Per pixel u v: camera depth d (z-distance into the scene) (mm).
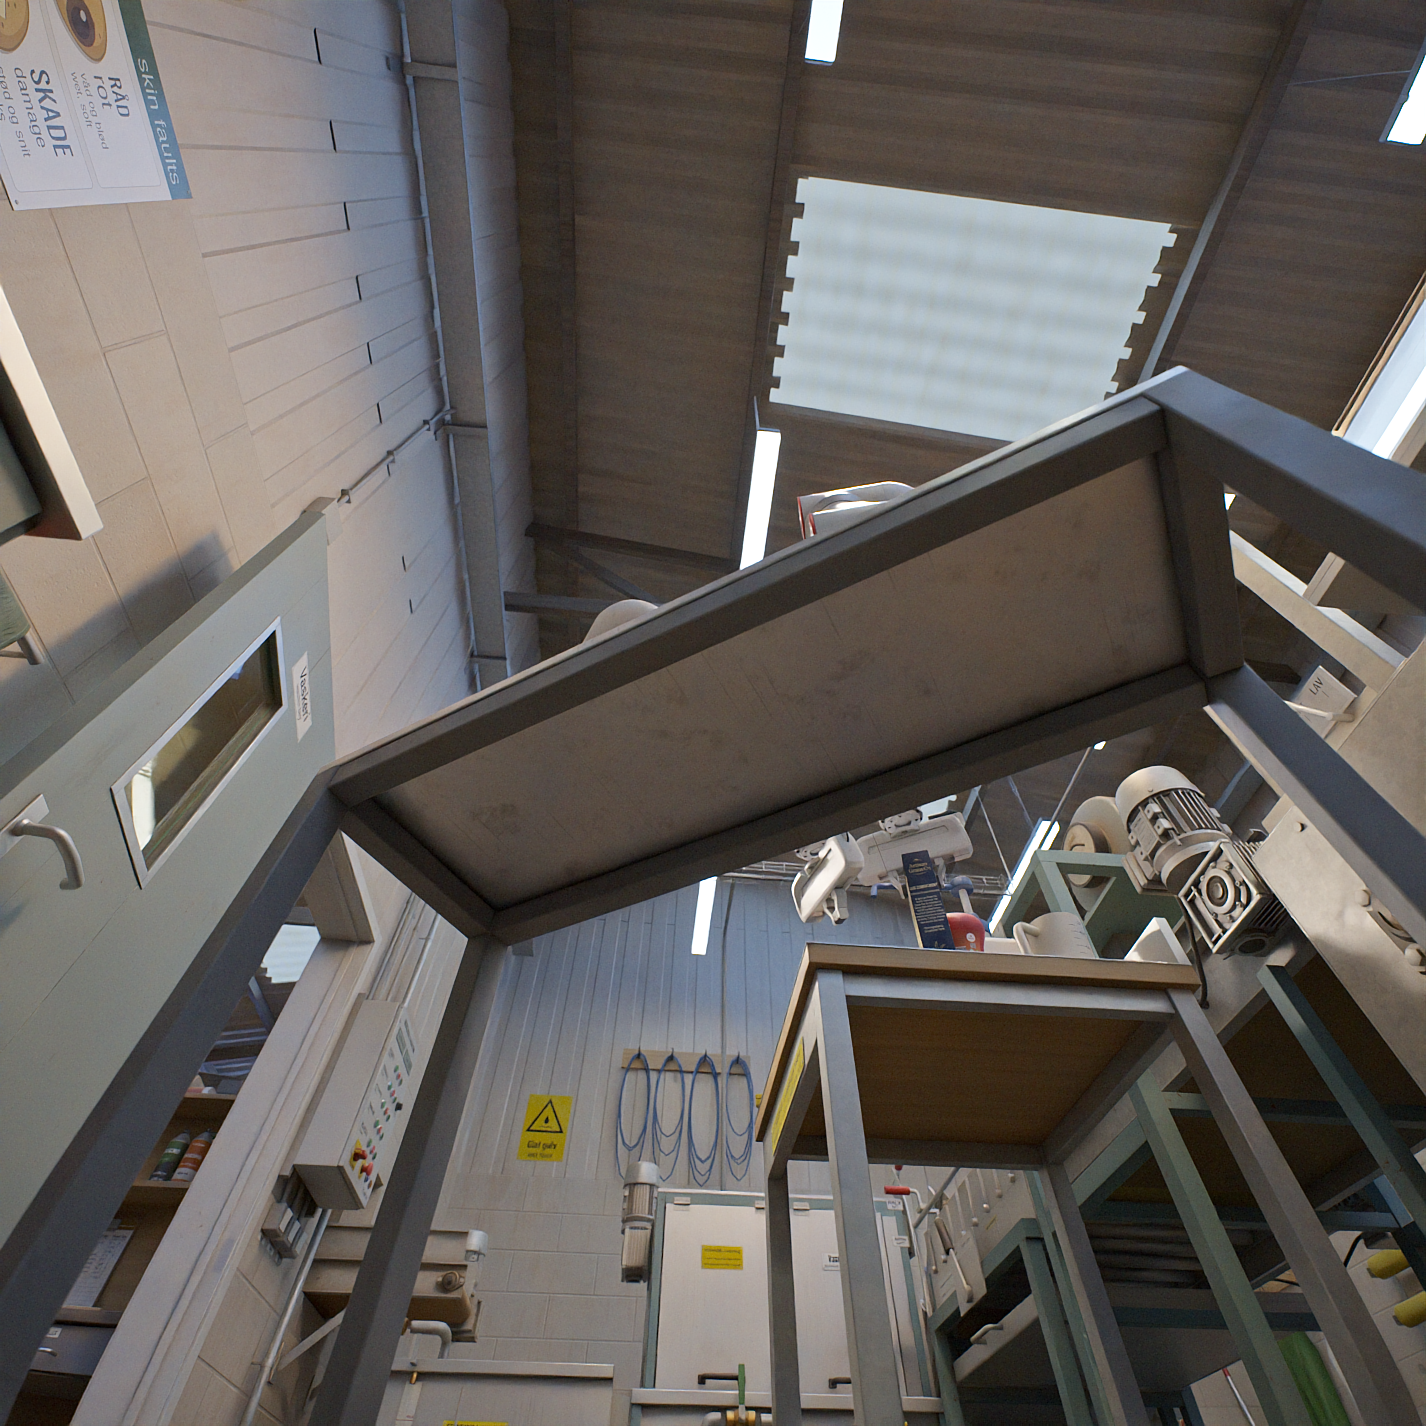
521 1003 5567
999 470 596
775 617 660
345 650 2519
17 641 1184
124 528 1486
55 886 1178
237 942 638
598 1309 4131
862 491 1203
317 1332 2503
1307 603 1068
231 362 1774
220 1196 2208
